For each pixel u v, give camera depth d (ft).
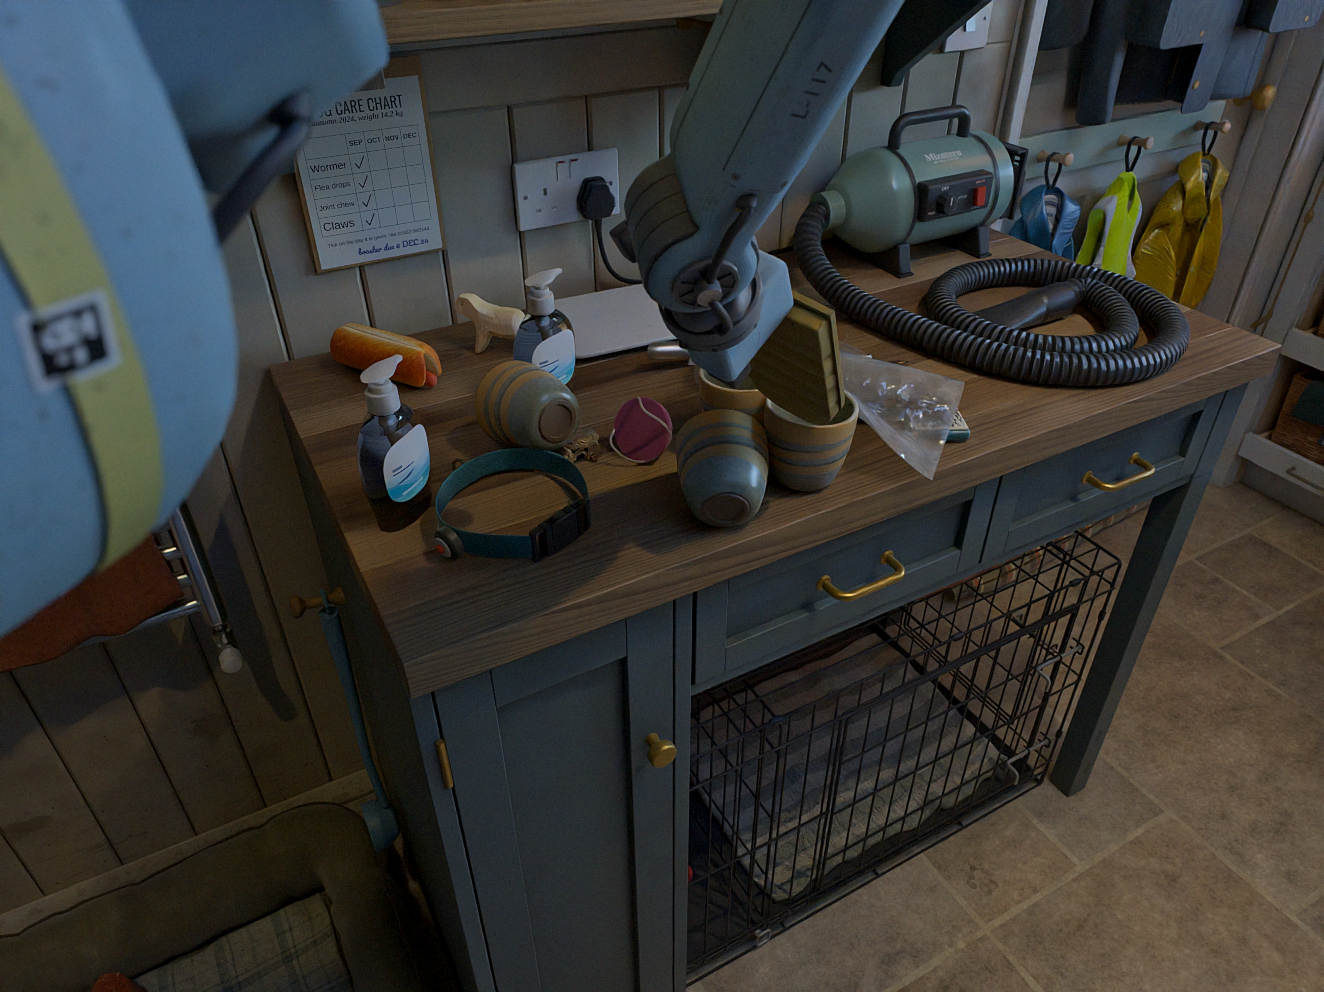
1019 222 5.765
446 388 3.541
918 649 6.523
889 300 4.197
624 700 3.033
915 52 4.225
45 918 4.326
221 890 4.473
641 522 2.842
